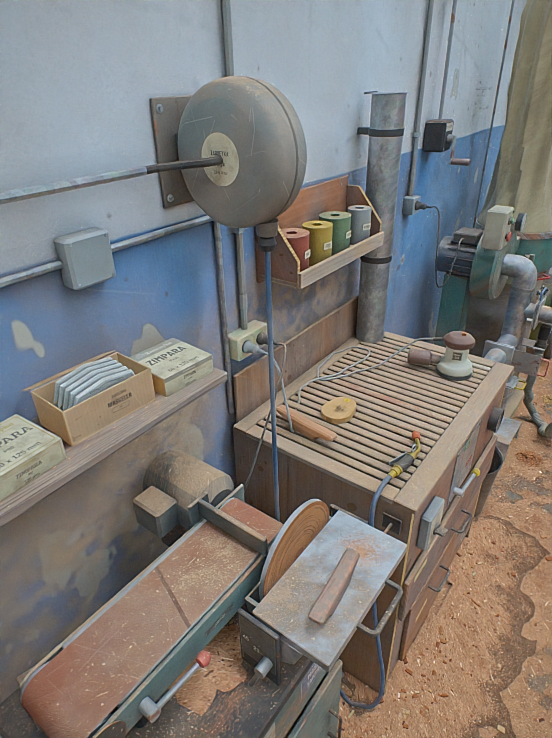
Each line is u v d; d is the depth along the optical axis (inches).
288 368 67.51
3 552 42.22
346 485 53.58
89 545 49.90
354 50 61.55
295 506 60.59
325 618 36.73
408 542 51.73
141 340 47.61
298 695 44.93
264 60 49.95
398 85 72.60
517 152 95.16
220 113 38.00
